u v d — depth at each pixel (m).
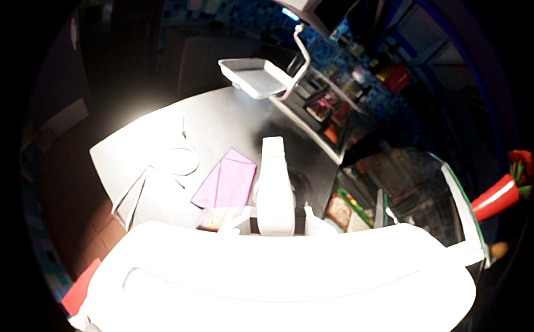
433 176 3.726
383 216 0.396
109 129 0.978
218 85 2.234
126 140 0.397
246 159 0.652
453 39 0.138
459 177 1.380
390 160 2.103
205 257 0.058
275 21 2.301
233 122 0.729
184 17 1.056
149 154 0.435
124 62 1.382
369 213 0.882
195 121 0.613
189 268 0.050
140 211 0.338
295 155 0.838
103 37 0.586
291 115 1.035
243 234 0.104
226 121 0.708
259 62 0.692
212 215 0.383
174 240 0.065
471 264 0.073
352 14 0.712
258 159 0.690
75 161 0.613
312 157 0.912
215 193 0.504
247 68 0.640
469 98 0.604
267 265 0.057
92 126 0.837
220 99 0.768
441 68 0.907
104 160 0.315
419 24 0.637
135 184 0.363
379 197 0.472
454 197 0.190
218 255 0.060
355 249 0.062
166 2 0.697
